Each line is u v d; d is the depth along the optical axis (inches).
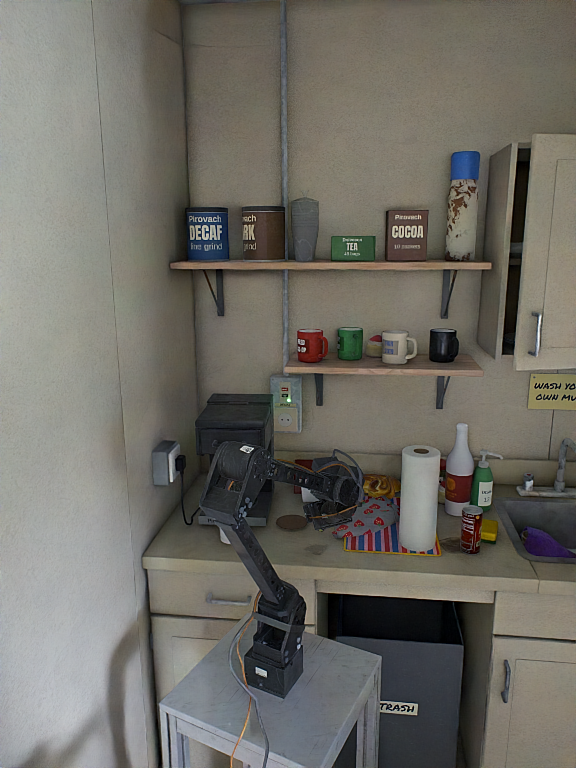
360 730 53.64
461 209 68.35
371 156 74.24
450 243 69.91
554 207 57.28
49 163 43.39
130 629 61.06
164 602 65.28
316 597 63.75
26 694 42.00
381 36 70.98
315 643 54.43
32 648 42.64
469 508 63.60
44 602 44.13
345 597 84.29
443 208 74.65
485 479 72.08
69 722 48.44
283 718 45.94
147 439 64.65
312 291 79.02
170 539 66.85
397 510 72.77
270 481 75.02
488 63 70.30
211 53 73.66
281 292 79.54
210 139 76.05
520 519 76.31
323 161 75.05
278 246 71.43
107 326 53.87
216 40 73.24
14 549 40.12
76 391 48.31
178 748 47.88
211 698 47.98
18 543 40.57
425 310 77.84
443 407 80.56
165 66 67.58
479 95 71.21
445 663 67.30
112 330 54.97
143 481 63.75
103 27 51.65
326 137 74.34
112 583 56.30
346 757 71.90
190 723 46.46
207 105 75.13
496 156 68.69
